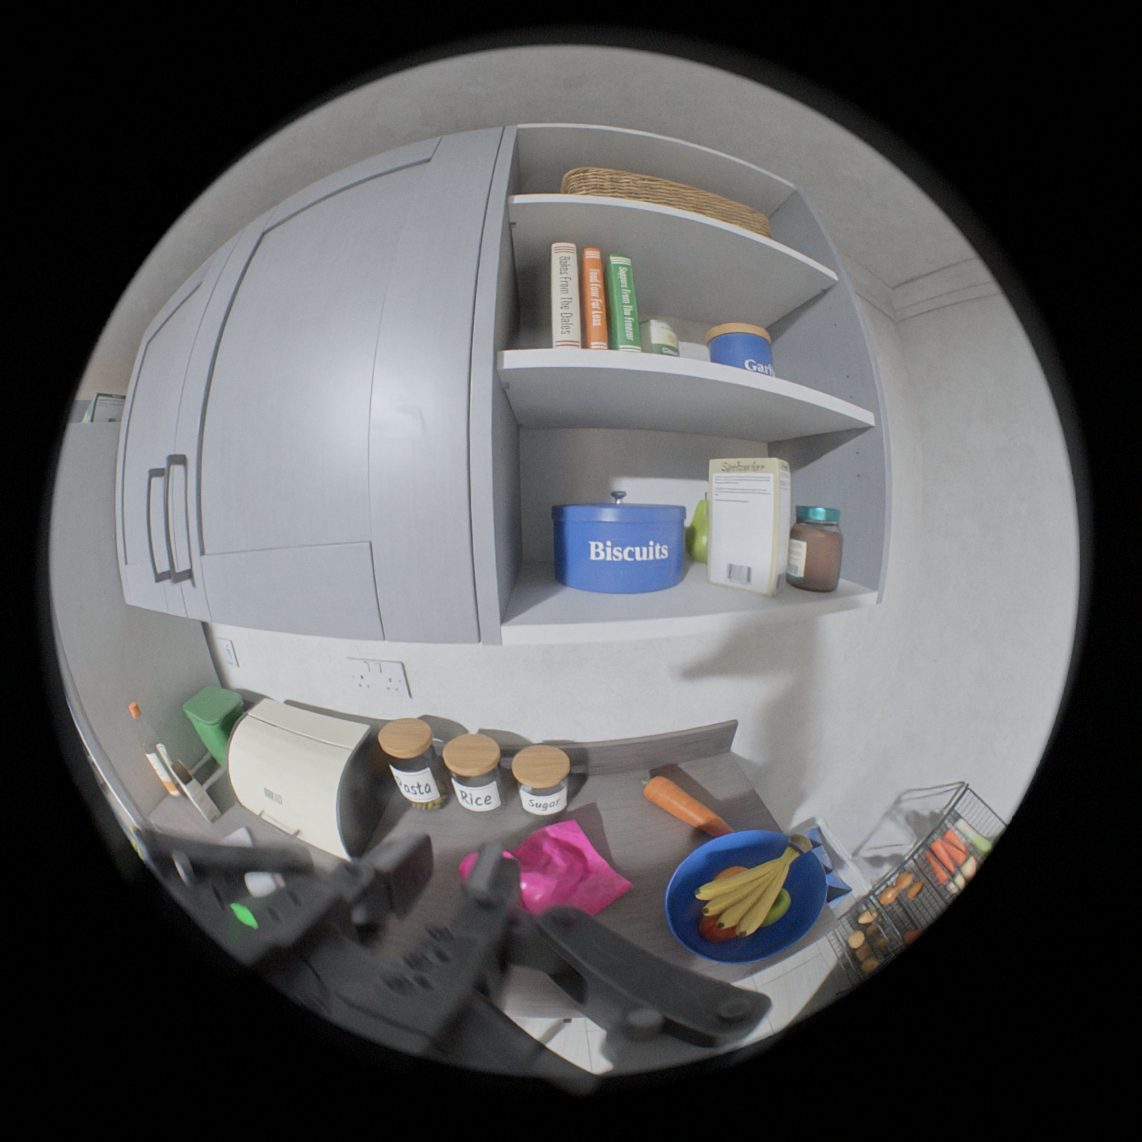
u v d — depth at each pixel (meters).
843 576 0.371
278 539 0.261
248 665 0.608
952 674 0.453
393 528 0.257
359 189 0.167
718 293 0.377
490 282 0.220
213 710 0.420
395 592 0.267
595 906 0.320
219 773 0.387
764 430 0.440
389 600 0.268
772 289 0.321
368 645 0.611
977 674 0.338
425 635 0.276
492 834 0.497
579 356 0.252
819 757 0.773
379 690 0.621
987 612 0.336
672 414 0.411
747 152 0.186
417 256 0.206
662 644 0.640
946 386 0.390
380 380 0.232
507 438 0.354
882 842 0.468
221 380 0.212
